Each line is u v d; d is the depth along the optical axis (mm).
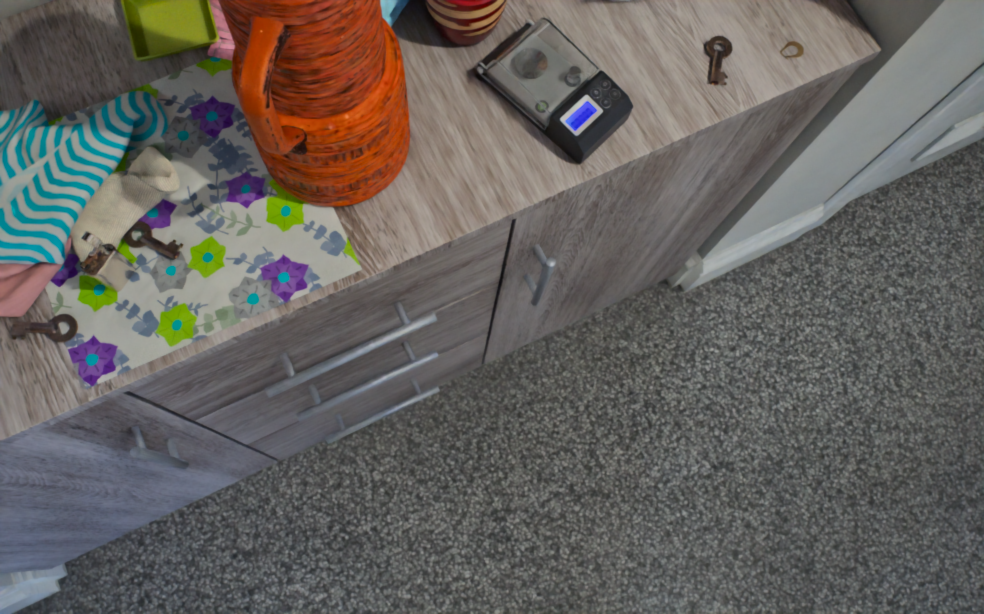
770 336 1604
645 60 832
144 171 771
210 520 1473
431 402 1547
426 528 1480
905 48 850
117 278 727
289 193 771
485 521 1486
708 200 1116
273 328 769
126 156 783
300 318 779
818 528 1499
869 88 929
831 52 841
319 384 1054
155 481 1129
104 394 718
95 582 1438
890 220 1684
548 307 1284
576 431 1539
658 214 1058
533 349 1583
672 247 1302
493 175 790
